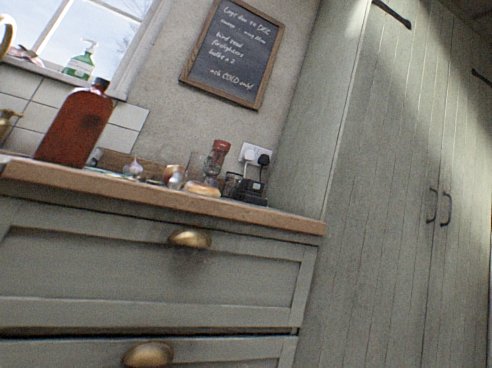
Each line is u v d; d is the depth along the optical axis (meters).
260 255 0.851
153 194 0.715
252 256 0.846
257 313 0.821
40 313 0.593
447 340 1.240
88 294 0.642
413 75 1.402
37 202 0.616
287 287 0.887
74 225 0.642
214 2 1.430
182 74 1.296
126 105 1.172
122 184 0.684
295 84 1.630
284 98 1.578
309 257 0.934
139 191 0.700
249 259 0.840
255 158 1.426
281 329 0.871
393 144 1.252
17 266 0.591
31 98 1.025
